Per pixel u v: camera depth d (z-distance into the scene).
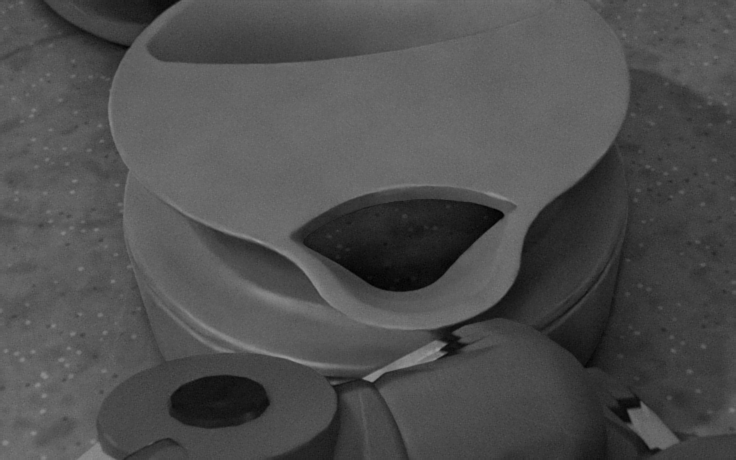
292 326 0.184
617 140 0.238
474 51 0.195
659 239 0.222
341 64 0.194
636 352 0.206
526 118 0.183
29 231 0.229
